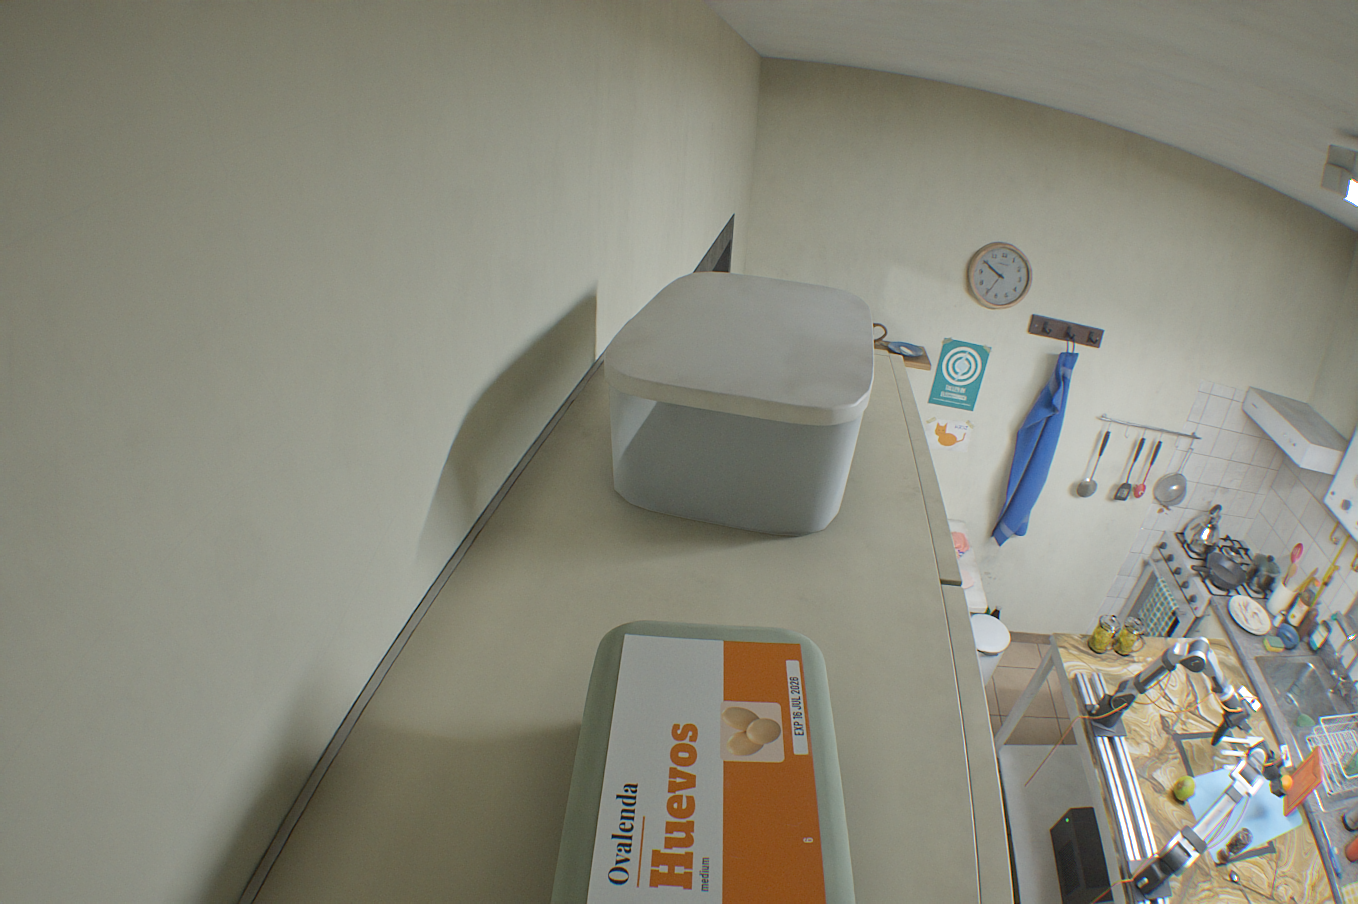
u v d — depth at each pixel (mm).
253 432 205
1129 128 1728
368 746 264
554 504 443
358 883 204
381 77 233
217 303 175
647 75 658
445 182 312
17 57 69
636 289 781
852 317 514
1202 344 2174
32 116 82
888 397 623
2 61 64
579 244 547
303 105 191
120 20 97
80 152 103
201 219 158
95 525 132
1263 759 1143
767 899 162
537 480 467
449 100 293
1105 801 1413
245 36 149
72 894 98
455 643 329
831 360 431
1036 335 2341
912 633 355
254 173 177
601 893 161
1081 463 2581
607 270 646
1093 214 2041
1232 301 2042
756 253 2397
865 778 272
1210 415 2314
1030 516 2768
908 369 2527
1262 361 2125
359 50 212
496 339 415
